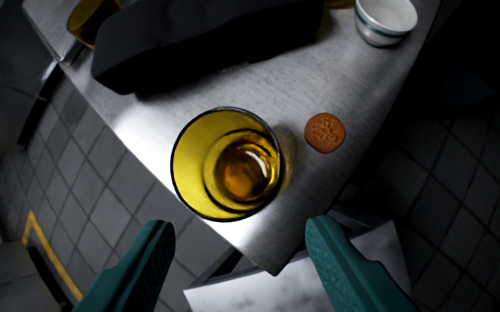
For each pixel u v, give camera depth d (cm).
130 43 17.7
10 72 94.8
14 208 137.7
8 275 79.4
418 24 21.9
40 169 135.2
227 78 24.1
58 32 29.7
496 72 43.8
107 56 18.0
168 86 24.0
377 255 30.6
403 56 21.6
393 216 95.9
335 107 21.9
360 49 22.5
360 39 22.7
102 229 117.2
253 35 19.3
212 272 41.7
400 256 29.9
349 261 5.9
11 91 102.0
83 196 123.0
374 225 33.0
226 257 52.9
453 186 92.2
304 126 22.1
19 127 123.0
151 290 5.7
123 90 22.1
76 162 128.1
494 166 88.1
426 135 98.8
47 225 126.1
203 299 33.3
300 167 21.6
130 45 17.7
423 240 91.1
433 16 21.8
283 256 20.5
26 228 130.9
